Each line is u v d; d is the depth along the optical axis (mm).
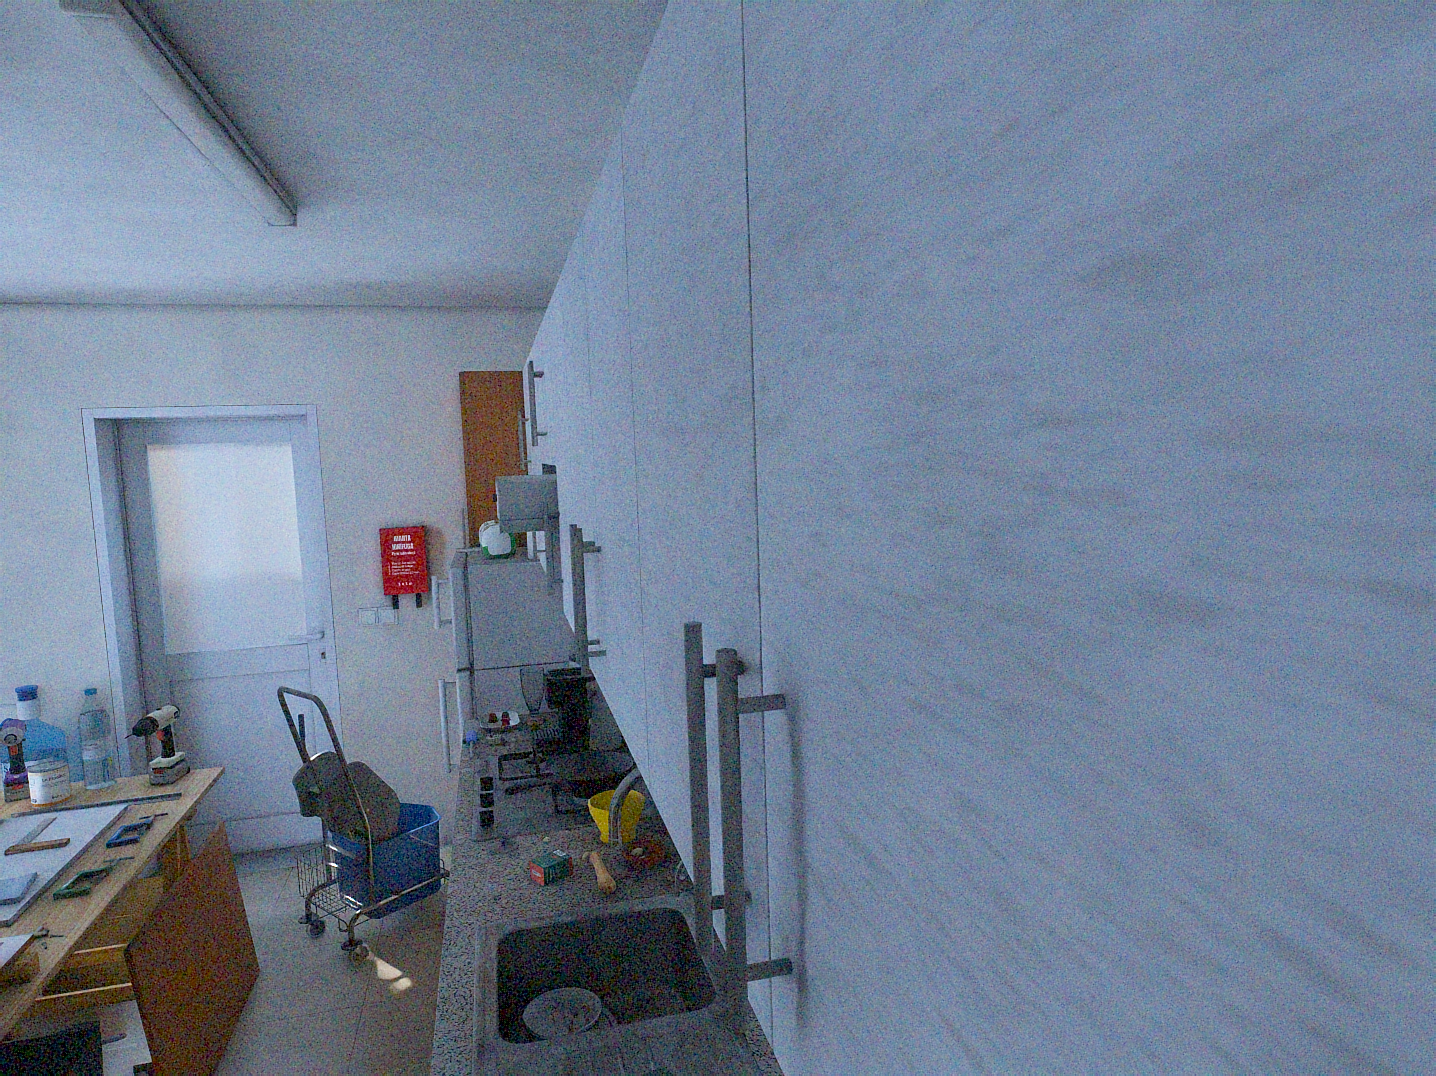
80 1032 2586
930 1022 344
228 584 4118
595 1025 1637
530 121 1819
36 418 3675
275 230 2609
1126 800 227
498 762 2601
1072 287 236
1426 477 150
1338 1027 172
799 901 494
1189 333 198
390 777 4166
